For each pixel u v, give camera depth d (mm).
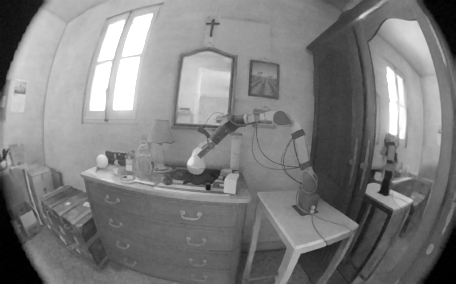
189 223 705
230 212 707
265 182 1218
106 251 753
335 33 724
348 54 643
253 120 670
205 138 1151
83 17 835
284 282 380
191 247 719
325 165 918
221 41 1076
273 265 1069
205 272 748
